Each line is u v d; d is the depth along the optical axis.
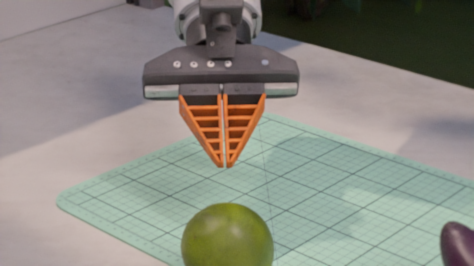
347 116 1.108
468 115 1.106
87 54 1.318
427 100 1.149
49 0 1.426
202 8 0.813
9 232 0.875
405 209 0.900
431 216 0.886
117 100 1.163
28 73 1.255
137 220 0.890
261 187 0.946
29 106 1.151
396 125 1.083
